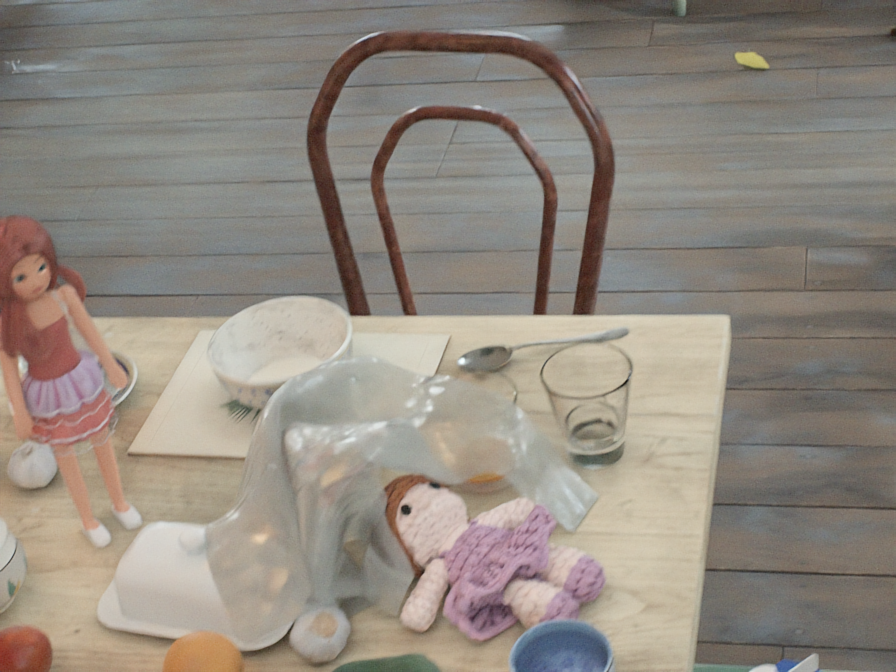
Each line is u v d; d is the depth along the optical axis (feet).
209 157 12.754
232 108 13.391
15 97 14.193
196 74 14.024
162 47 14.587
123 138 13.243
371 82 13.398
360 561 4.994
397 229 11.463
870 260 10.306
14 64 14.769
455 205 11.611
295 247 11.472
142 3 15.484
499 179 11.814
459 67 13.380
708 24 13.339
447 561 4.726
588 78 12.883
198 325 6.189
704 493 5.011
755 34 13.069
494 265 10.904
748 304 10.118
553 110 12.541
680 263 10.595
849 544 8.312
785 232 10.706
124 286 11.388
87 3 15.688
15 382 4.869
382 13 14.475
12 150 13.366
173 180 12.537
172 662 4.461
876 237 10.504
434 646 4.660
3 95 14.264
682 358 5.577
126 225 12.081
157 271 11.485
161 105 13.634
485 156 12.117
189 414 5.712
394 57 13.722
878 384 9.307
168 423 5.688
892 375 9.353
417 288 10.817
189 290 11.219
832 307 9.964
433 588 4.684
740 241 10.699
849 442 8.942
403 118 7.118
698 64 12.798
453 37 6.836
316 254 11.353
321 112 7.204
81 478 5.156
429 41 6.872
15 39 15.234
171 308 11.066
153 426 5.687
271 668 4.685
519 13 14.050
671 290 10.365
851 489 8.637
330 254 11.325
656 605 4.661
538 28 13.753
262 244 11.571
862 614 7.919
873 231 10.564
